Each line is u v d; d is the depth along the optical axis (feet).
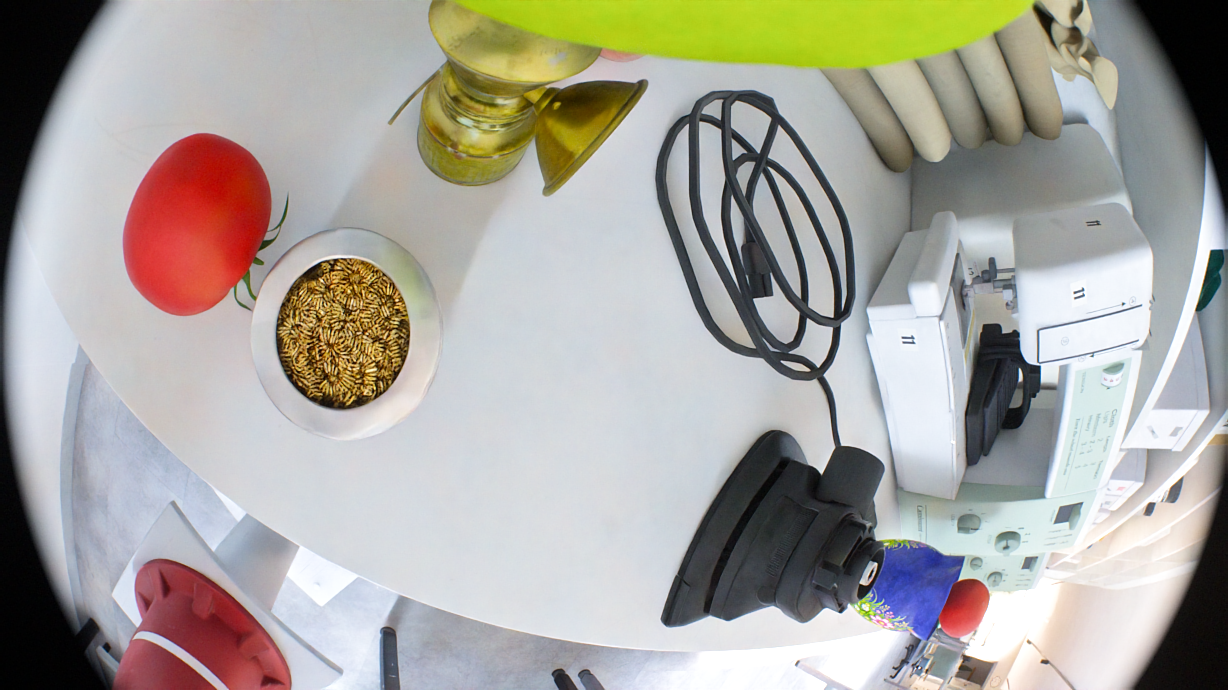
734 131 0.716
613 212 0.614
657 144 0.659
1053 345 0.497
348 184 0.416
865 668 7.670
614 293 0.613
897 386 0.943
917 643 12.206
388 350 0.350
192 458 0.285
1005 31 0.403
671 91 0.680
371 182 0.432
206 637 0.376
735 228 0.746
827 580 0.481
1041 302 0.495
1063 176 0.653
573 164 0.353
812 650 5.440
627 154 0.628
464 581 0.485
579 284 0.585
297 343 0.297
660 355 0.654
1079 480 0.516
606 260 0.607
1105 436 0.420
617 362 0.615
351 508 0.414
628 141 0.629
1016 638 11.385
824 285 0.904
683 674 3.796
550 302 0.563
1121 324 0.320
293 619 1.840
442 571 0.470
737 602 0.583
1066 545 0.582
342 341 0.326
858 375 0.995
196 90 0.243
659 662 3.605
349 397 0.335
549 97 0.361
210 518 1.588
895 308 0.825
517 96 0.359
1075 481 0.529
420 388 0.358
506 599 0.514
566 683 2.772
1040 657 5.758
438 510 0.475
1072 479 0.537
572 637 0.565
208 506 1.596
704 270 0.703
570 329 0.577
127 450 1.130
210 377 0.314
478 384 0.511
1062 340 0.473
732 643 0.767
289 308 0.296
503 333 0.529
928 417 0.894
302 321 0.304
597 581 0.591
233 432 0.330
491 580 0.505
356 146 0.416
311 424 0.299
